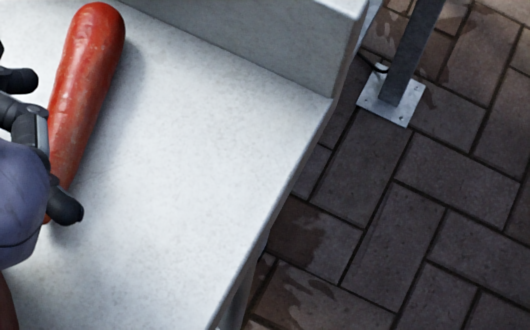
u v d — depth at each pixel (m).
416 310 1.422
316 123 0.590
